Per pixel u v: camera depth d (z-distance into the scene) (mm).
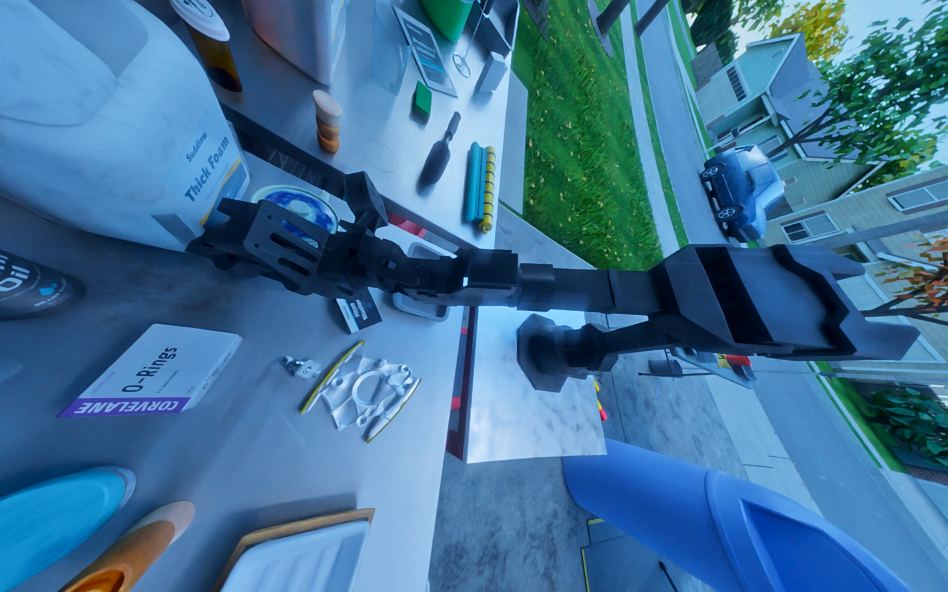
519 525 1379
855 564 1020
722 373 1961
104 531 241
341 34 493
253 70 411
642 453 1478
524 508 1426
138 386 244
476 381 453
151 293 282
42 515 214
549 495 1558
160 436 261
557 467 1666
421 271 208
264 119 396
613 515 1449
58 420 242
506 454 448
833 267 212
